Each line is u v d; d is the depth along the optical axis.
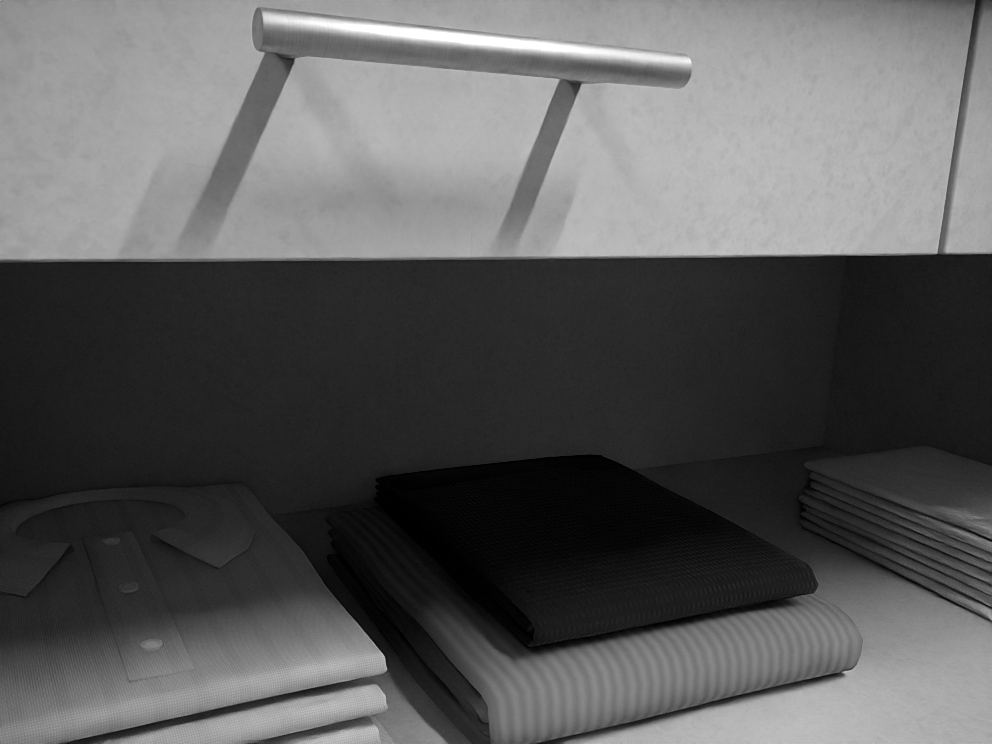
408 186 0.363
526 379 1.065
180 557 0.647
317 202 0.349
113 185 0.318
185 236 0.331
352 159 0.351
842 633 0.699
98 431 0.875
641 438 1.154
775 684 0.682
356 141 0.351
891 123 0.466
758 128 0.431
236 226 0.338
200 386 0.907
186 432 0.910
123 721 0.482
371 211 0.358
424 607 0.685
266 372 0.933
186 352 0.895
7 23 0.296
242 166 0.335
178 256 0.331
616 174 0.403
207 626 0.559
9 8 0.295
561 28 0.378
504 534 0.724
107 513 0.715
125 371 0.875
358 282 0.956
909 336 1.170
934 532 0.865
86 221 0.316
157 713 0.489
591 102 0.391
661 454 1.172
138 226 0.323
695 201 0.423
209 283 0.892
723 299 1.167
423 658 0.670
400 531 0.808
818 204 0.455
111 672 0.508
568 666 0.613
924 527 0.874
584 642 0.636
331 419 0.972
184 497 0.735
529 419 1.078
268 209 0.341
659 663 0.633
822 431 1.287
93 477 0.881
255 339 0.921
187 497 0.736
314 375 0.955
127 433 0.886
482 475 0.850
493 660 0.616
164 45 0.316
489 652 0.625
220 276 0.895
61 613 0.567
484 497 0.796
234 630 0.556
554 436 1.097
